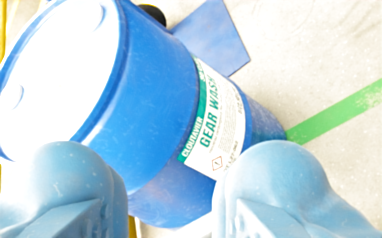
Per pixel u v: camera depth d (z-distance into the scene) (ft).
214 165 4.730
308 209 0.297
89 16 4.374
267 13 6.602
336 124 5.438
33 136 4.287
